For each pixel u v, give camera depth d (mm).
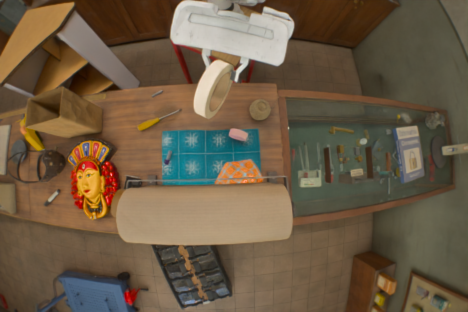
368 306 1169
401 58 1169
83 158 604
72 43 740
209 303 1450
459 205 723
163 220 345
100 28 1314
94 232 1445
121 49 1657
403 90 1218
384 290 1069
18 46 566
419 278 907
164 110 692
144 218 343
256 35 255
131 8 1184
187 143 680
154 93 697
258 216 359
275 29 246
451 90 765
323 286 1533
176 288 1320
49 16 596
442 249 794
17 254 1287
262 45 262
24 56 564
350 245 1597
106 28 1337
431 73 907
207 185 520
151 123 661
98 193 606
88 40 847
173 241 358
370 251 1582
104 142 628
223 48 267
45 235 1377
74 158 608
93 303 1191
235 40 259
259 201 374
